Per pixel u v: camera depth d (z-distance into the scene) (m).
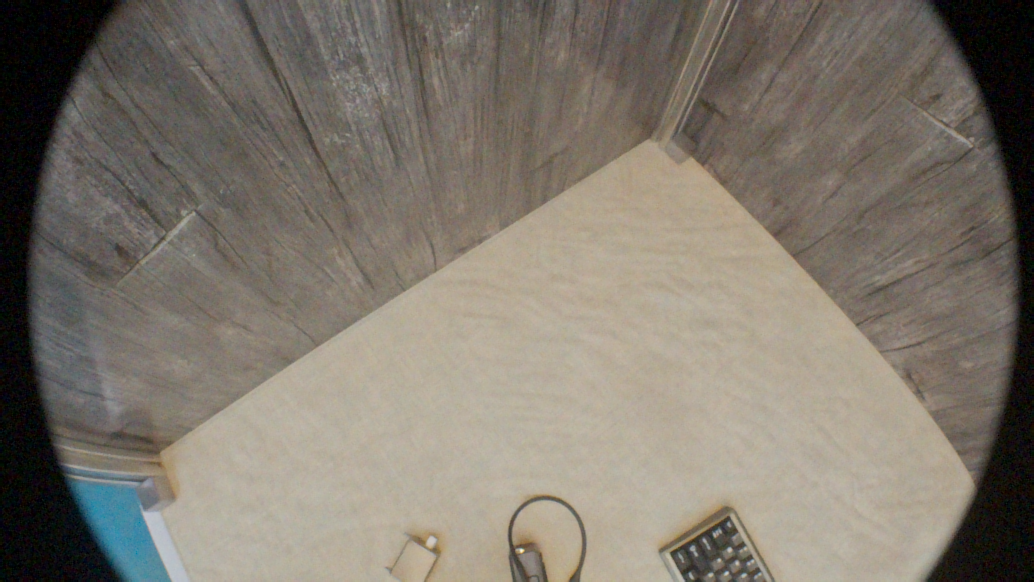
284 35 0.280
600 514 0.575
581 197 0.767
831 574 0.539
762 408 0.630
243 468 0.585
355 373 0.642
